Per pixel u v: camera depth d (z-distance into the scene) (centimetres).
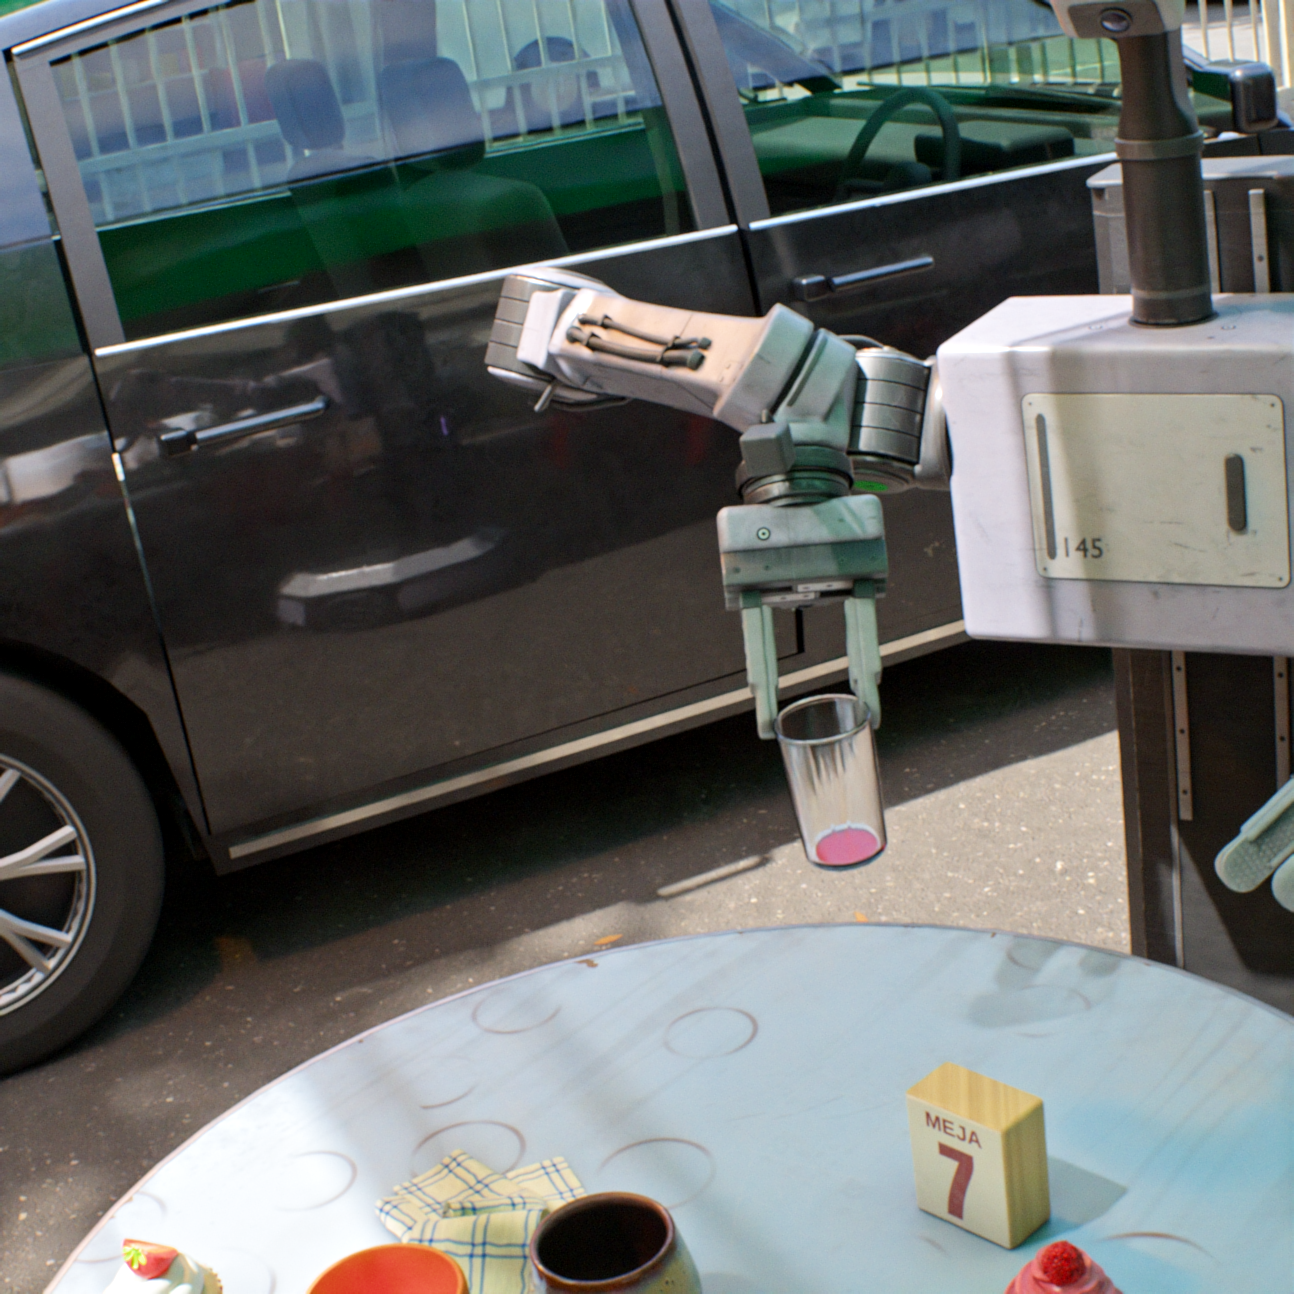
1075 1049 115.5
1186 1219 99.1
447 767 290.2
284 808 280.4
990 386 147.3
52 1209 243.3
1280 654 143.9
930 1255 100.1
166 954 304.9
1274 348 135.2
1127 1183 102.8
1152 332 142.7
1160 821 175.7
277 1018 281.3
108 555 258.9
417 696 282.2
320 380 264.5
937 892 286.5
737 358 117.8
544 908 300.9
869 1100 114.1
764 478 114.7
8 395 250.9
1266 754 167.8
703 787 332.6
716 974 130.4
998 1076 114.2
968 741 333.2
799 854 304.5
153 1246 99.4
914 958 128.3
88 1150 255.2
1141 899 180.1
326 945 300.1
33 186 252.5
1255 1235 96.9
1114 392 142.5
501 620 283.4
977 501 151.6
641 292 280.2
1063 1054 115.2
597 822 326.3
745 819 318.8
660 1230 97.7
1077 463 146.0
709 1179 109.4
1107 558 147.8
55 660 280.1
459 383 272.0
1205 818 173.3
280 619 269.5
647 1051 122.9
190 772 273.0
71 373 253.4
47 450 253.5
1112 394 142.5
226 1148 119.4
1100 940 266.3
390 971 289.5
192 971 298.4
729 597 115.1
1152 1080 111.2
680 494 289.0
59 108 254.2
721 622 299.5
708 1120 114.8
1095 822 298.7
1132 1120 108.0
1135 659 170.8
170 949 306.3
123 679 264.1
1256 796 169.9
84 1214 241.4
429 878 316.3
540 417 277.4
